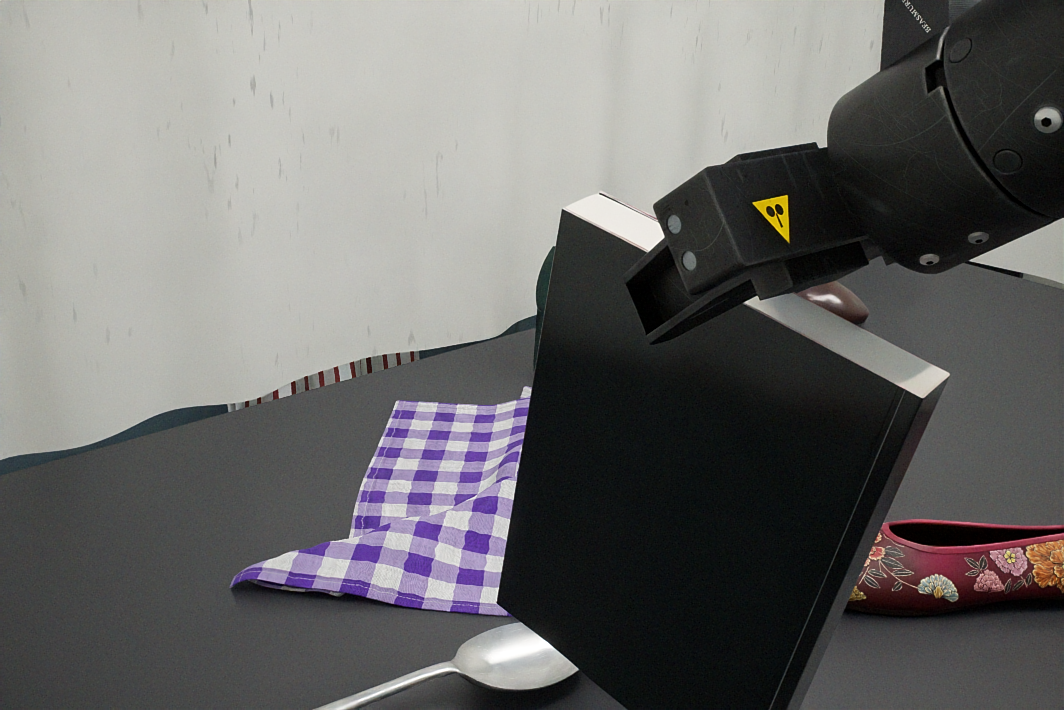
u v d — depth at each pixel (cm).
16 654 59.7
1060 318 123.7
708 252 25.3
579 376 40.0
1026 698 60.3
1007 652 64.2
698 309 30.4
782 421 34.1
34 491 76.3
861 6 138.6
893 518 78.6
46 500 75.2
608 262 36.9
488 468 81.9
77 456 81.4
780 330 32.9
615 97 112.3
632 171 118.5
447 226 101.4
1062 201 24.5
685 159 121.6
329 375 119.5
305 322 95.8
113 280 81.5
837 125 27.7
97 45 75.4
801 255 26.6
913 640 64.8
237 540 71.6
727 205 24.9
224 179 84.3
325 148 91.6
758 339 33.6
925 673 62.0
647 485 39.5
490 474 80.4
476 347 106.4
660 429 38.0
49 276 77.1
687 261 26.0
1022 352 112.6
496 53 98.0
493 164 101.9
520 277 112.2
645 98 115.7
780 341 33.1
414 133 96.4
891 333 116.1
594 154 112.1
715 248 25.1
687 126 120.0
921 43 26.6
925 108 25.2
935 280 135.5
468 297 105.7
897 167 26.0
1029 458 89.0
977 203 25.3
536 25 102.7
